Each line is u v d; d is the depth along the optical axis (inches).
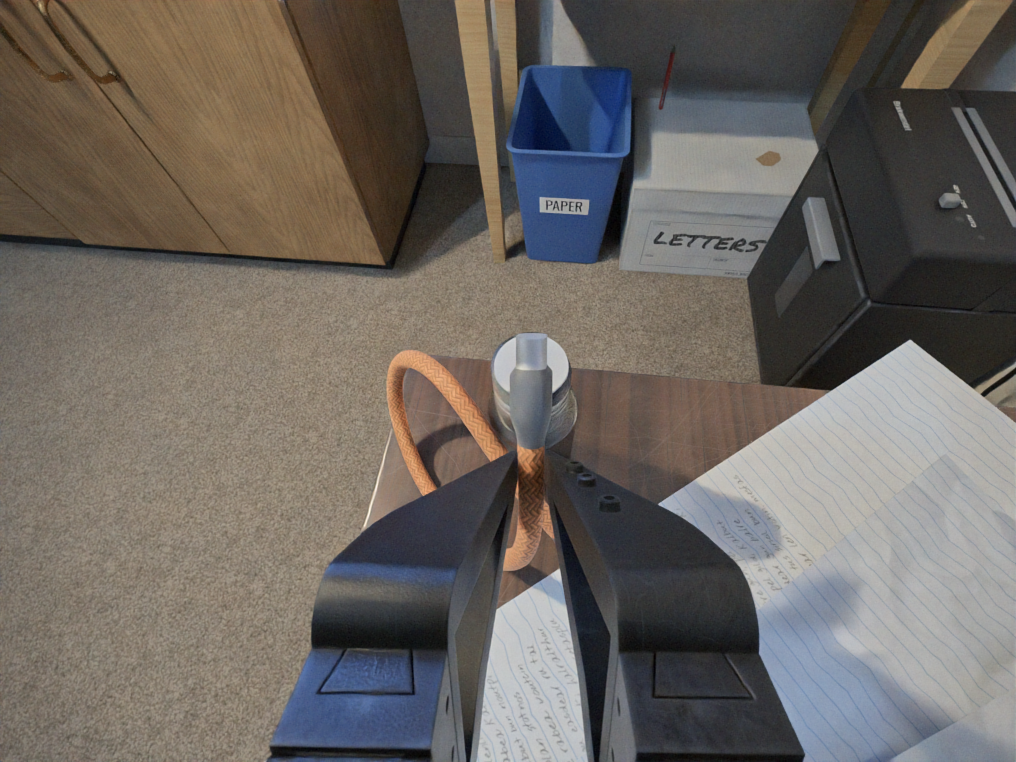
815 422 9.66
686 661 2.53
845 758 7.03
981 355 28.71
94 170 40.50
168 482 39.46
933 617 7.87
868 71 44.04
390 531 3.24
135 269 51.56
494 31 45.18
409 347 45.04
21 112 36.30
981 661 7.54
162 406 43.04
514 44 42.82
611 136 47.71
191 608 34.65
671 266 47.15
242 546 36.66
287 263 51.03
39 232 48.92
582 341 44.54
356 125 37.70
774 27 42.01
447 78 49.60
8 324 48.54
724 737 2.20
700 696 2.37
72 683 32.63
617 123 45.10
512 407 4.88
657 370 42.67
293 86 31.66
